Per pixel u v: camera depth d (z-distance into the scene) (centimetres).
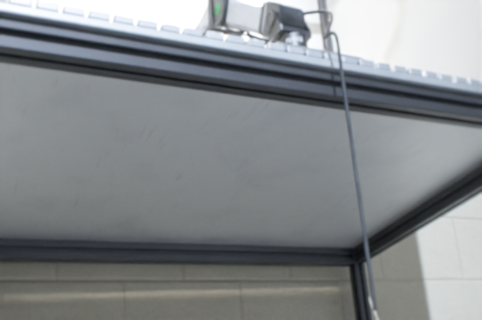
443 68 198.7
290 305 221.2
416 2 211.9
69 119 127.5
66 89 118.1
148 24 107.9
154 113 129.6
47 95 119.1
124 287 198.4
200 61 112.3
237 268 216.8
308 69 121.5
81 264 194.9
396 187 182.3
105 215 173.1
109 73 106.4
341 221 201.8
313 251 220.8
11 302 183.2
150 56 108.5
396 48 220.1
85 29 103.8
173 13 231.9
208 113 132.4
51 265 191.0
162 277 204.6
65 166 145.0
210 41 112.4
